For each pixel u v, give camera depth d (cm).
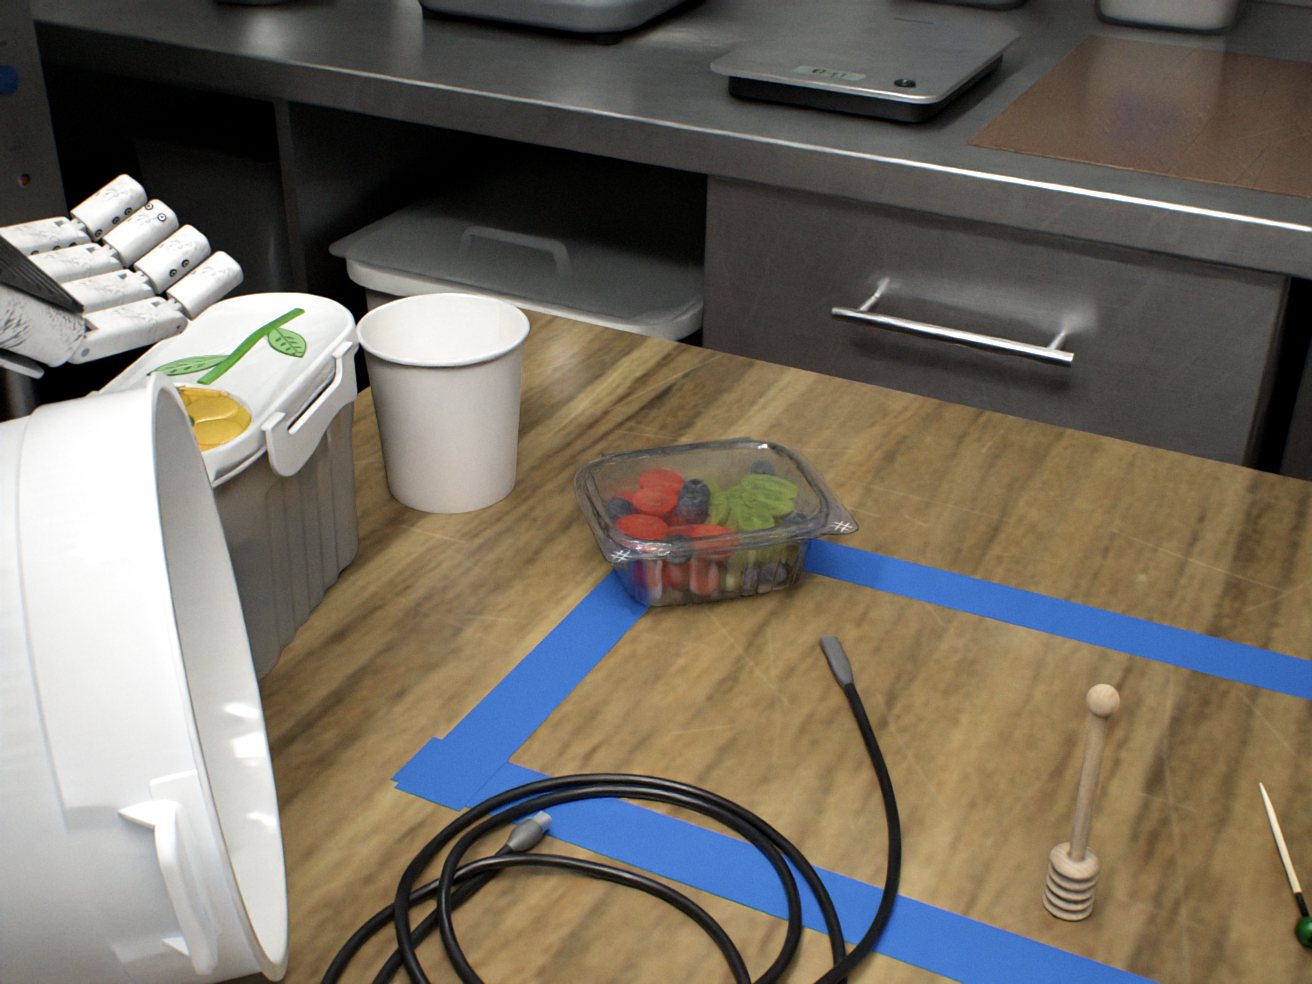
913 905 64.9
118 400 54.7
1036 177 120.6
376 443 99.1
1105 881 66.3
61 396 241.4
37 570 48.5
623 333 114.5
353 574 85.9
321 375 77.4
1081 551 89.4
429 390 86.9
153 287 64.5
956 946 63.0
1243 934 63.8
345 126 162.7
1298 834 69.1
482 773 71.6
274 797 67.7
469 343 95.0
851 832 68.7
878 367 135.1
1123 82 144.1
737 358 111.1
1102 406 127.5
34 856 48.3
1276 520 92.8
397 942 62.6
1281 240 113.4
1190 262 119.1
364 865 66.3
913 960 62.3
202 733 68.6
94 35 155.7
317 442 76.8
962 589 85.7
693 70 145.8
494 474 91.6
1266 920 64.6
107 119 236.3
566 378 107.8
